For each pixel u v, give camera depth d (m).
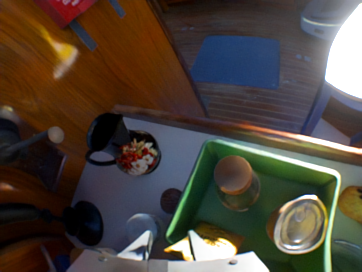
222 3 2.188
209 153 0.295
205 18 2.102
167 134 0.408
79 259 0.076
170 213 0.317
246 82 1.449
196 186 0.280
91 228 0.341
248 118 1.313
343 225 0.195
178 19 2.314
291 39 1.480
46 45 0.276
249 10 1.914
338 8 1.041
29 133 0.282
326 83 0.314
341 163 0.235
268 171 0.282
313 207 0.156
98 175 0.431
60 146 0.385
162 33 0.648
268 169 0.273
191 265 0.092
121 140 0.281
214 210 0.300
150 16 0.562
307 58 1.339
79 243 0.361
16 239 0.253
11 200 0.255
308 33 1.328
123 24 0.471
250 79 1.447
